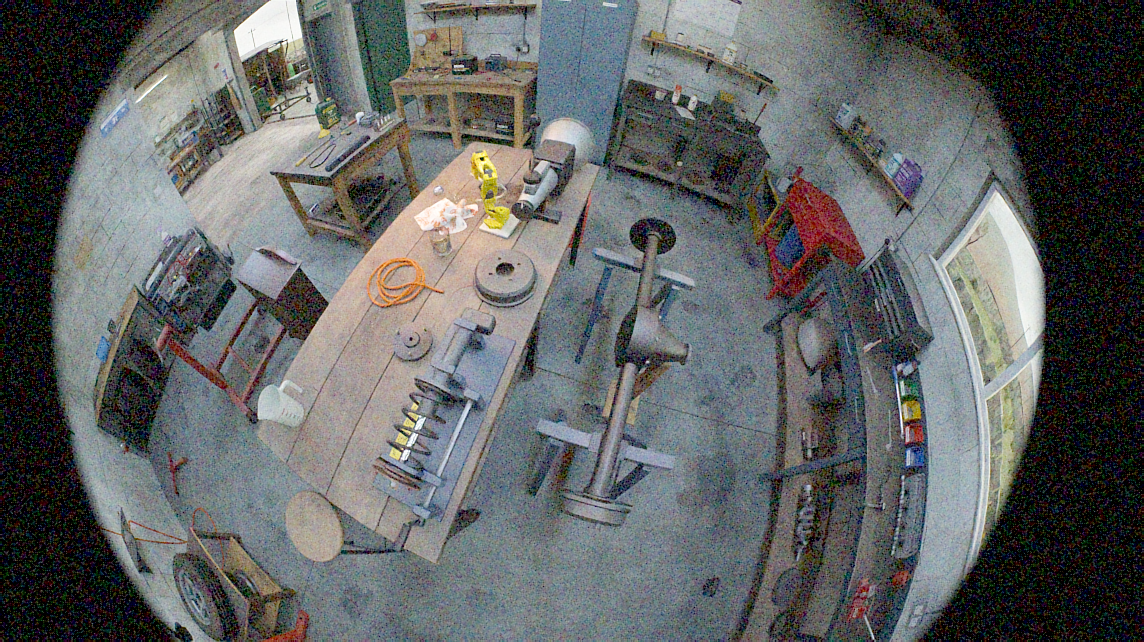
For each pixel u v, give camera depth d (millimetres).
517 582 1167
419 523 568
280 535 1042
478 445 801
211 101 3513
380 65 3157
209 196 2943
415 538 634
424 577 1123
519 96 2466
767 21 1387
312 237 2349
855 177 1672
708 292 2264
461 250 1183
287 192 1858
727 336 2052
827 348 1521
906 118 815
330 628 765
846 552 815
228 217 2567
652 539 1316
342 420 788
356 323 975
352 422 790
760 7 1302
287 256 1214
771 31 1451
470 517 1103
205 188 3139
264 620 539
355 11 2155
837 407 1567
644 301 1199
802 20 1163
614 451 885
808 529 1087
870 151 1295
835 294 1262
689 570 1194
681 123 2198
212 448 1188
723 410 1743
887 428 765
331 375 861
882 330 1051
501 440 1598
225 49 2179
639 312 1056
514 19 2223
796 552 1016
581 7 1713
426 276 1104
